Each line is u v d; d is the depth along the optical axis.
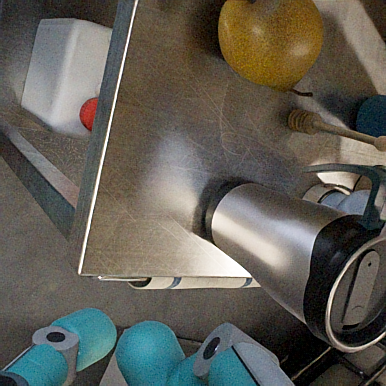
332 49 0.472
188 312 1.663
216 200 0.444
